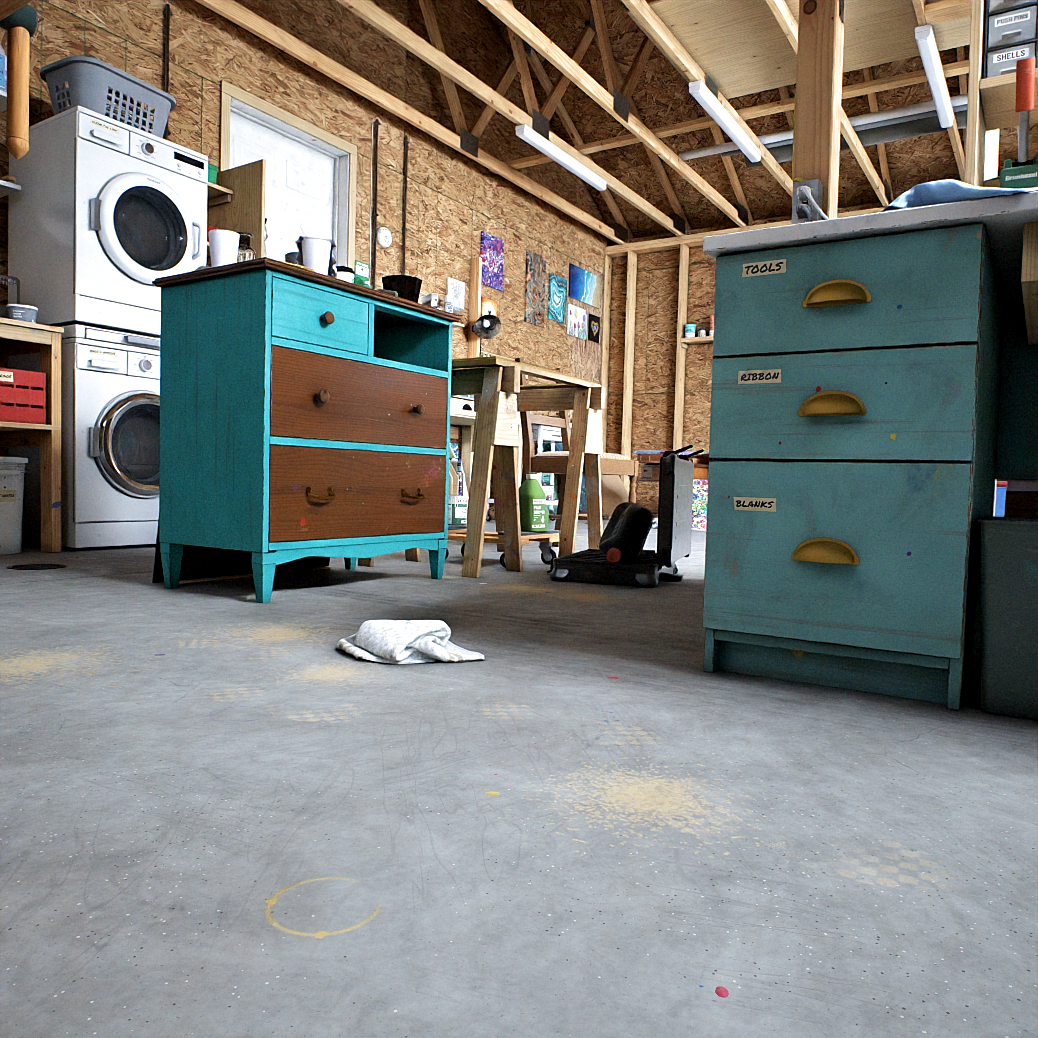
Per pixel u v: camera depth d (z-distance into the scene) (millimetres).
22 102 860
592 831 770
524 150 6912
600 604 2222
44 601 2013
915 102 6091
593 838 755
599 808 826
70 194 3196
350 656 1496
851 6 4112
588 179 6207
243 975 531
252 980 526
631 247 8046
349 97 5203
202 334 2168
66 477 3268
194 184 3605
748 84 4965
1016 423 1694
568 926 603
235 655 1476
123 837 728
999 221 1176
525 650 1591
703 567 3305
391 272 5620
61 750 948
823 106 1933
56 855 689
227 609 1974
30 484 3427
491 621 1909
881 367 1254
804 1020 500
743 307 1368
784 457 1339
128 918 595
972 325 1185
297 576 2658
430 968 546
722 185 7355
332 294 2214
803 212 1890
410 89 5680
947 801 864
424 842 737
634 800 849
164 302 2255
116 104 3464
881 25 4273
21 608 1903
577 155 6049
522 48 5374
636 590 2534
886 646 1262
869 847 748
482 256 6459
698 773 933
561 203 7070
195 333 2184
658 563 2615
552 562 2772
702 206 7656
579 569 2692
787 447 1336
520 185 6554
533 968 549
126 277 3365
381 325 2758
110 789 837
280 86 4742
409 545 2543
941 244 1203
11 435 3345
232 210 4245
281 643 1594
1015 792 893
